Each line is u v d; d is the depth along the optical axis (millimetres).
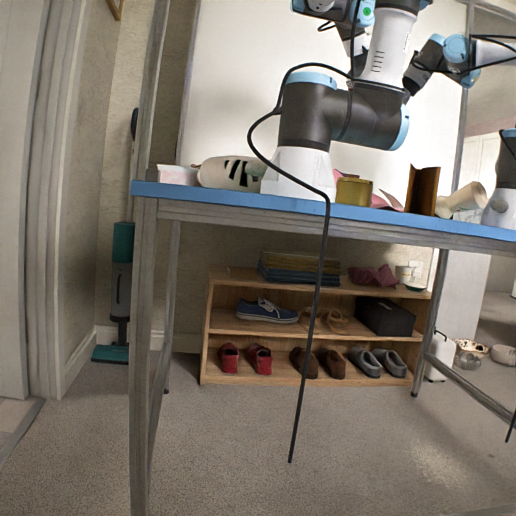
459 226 613
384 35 556
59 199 1099
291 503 895
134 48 1524
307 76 568
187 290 1738
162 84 1571
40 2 953
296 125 582
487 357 2090
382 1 538
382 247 1850
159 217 546
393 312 1610
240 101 1278
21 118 1005
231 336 1769
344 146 1359
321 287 1496
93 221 1547
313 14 716
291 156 585
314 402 1442
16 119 1004
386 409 1428
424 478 1018
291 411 1359
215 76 1250
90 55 1194
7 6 954
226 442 1130
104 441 1037
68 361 1309
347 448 1157
